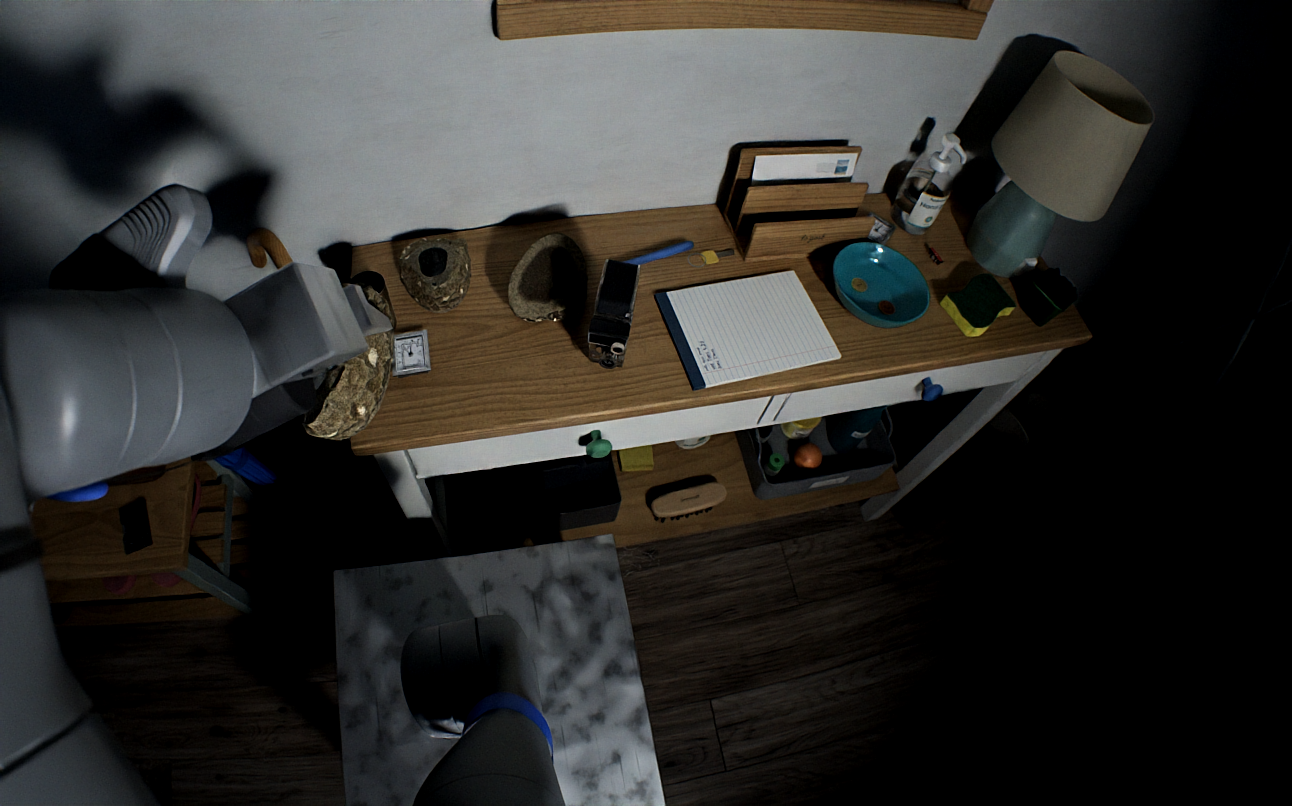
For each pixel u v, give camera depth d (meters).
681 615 1.390
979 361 0.795
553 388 0.771
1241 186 0.989
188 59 0.616
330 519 1.167
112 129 0.664
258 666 1.349
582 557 0.848
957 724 1.208
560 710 0.746
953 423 1.108
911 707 1.241
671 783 1.203
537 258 0.801
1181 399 1.610
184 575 1.055
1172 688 1.116
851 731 1.229
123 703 1.293
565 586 0.828
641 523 1.301
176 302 0.235
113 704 1.290
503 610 0.814
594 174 0.861
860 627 1.348
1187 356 1.699
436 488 1.375
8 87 0.577
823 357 0.775
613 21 0.642
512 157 0.817
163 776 1.210
